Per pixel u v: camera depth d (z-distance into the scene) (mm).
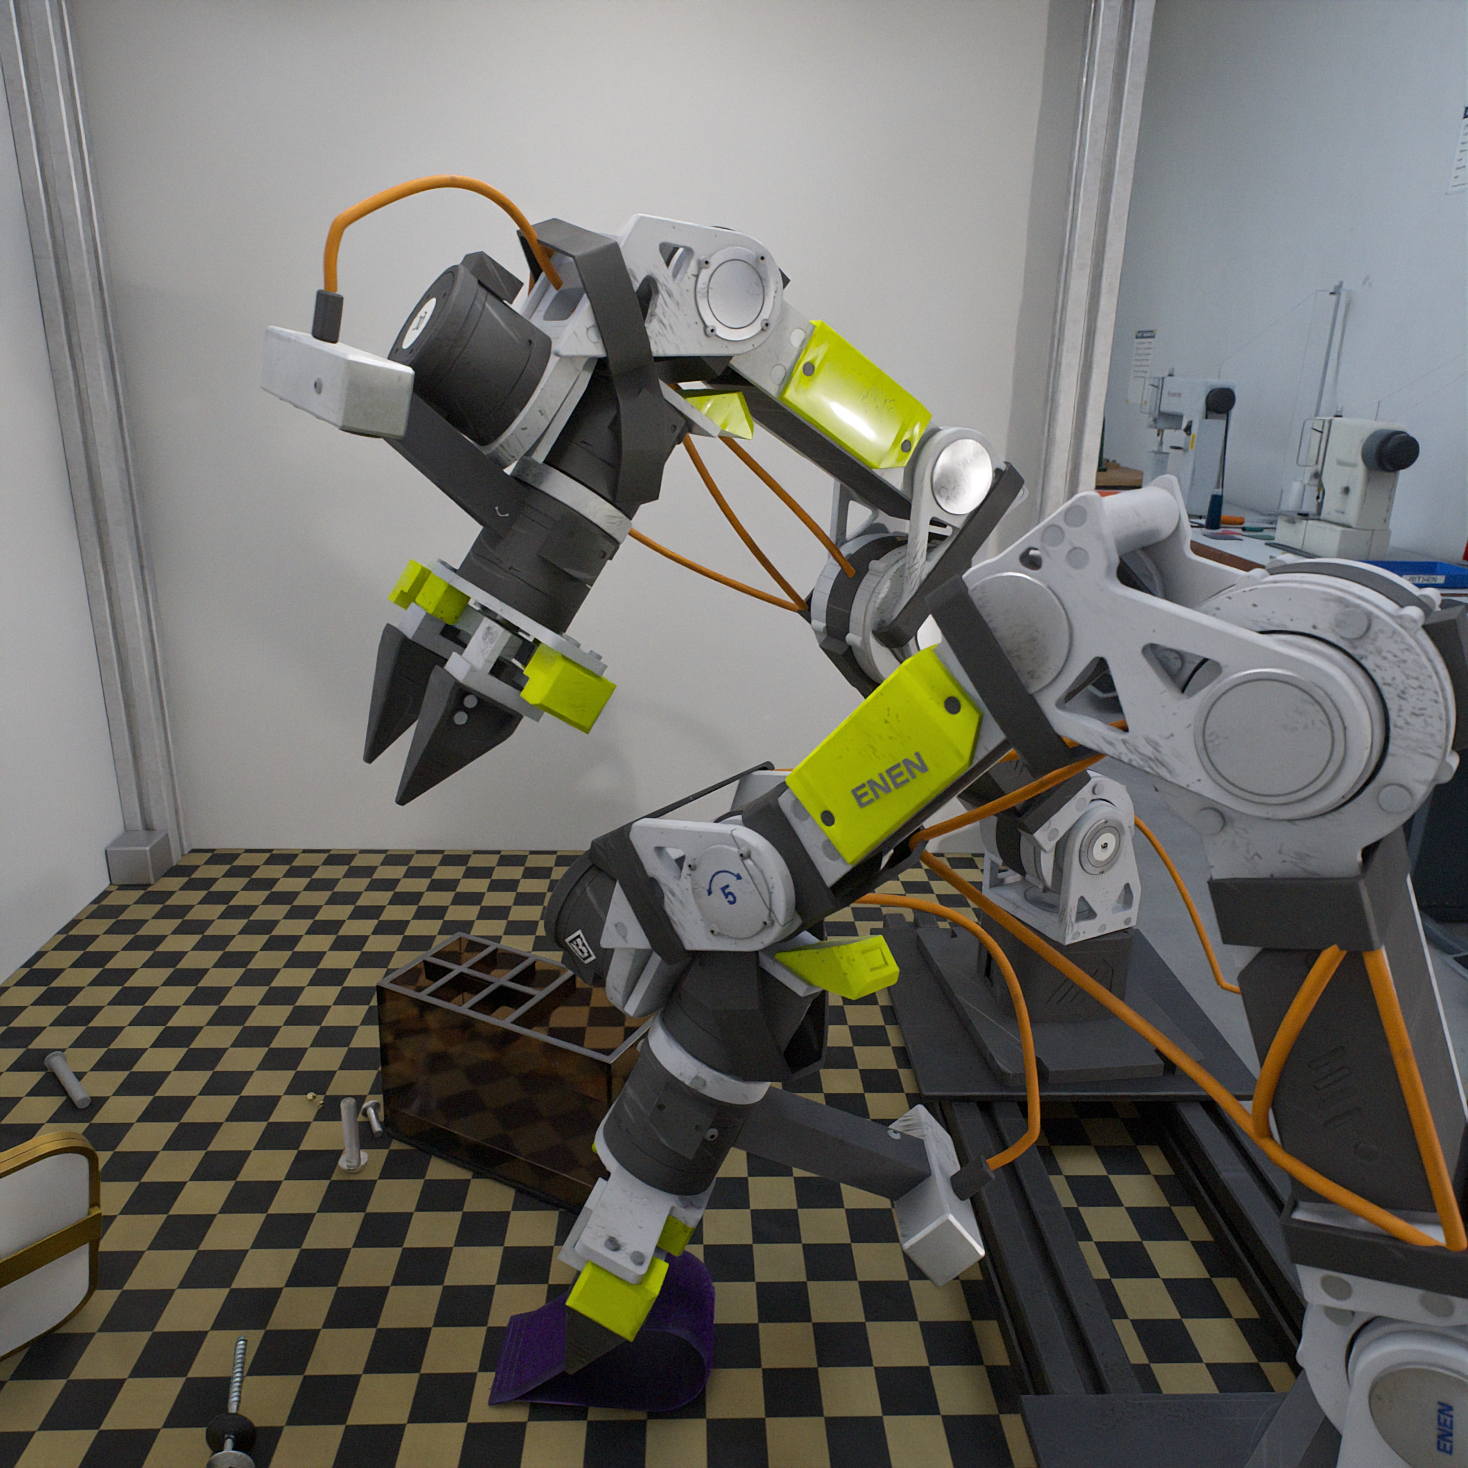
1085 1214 644
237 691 1032
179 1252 602
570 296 499
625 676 1042
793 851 414
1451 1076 348
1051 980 719
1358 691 291
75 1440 499
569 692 449
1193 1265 610
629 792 1078
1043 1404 472
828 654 611
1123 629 317
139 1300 571
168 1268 591
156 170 897
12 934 859
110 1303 569
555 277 496
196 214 908
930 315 952
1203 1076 360
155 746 1005
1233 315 4196
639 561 1009
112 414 920
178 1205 634
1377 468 2797
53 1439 499
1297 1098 328
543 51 881
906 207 925
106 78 876
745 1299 580
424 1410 516
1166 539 373
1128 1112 733
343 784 1065
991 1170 491
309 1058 767
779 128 904
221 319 933
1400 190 3264
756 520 1001
